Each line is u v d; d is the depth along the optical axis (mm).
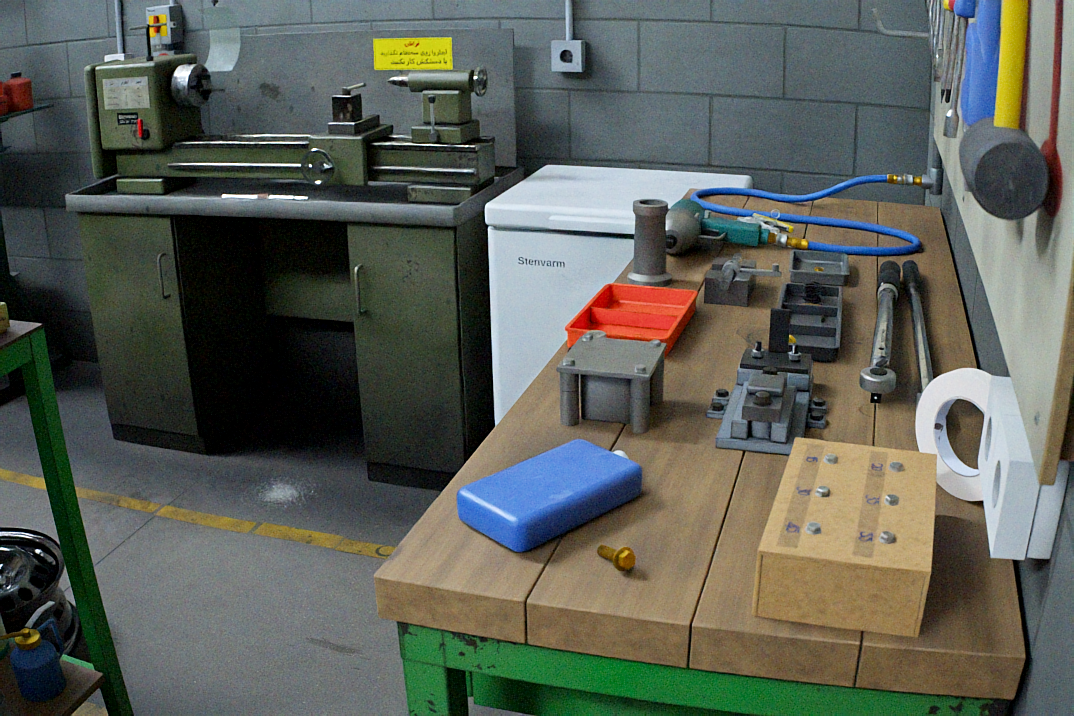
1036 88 734
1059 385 612
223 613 2321
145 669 2108
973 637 778
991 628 787
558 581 882
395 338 2742
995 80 770
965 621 799
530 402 1232
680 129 2908
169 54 3213
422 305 2687
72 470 2975
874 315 1501
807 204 2151
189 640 2216
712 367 1324
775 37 2745
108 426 3271
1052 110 666
